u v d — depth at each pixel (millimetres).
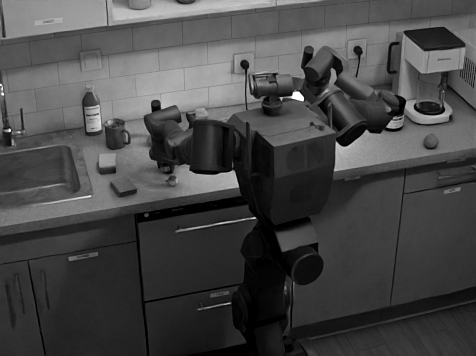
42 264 3139
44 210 3044
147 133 3504
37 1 2896
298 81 3383
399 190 3449
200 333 3524
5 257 3078
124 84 3508
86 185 3176
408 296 3772
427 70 3414
